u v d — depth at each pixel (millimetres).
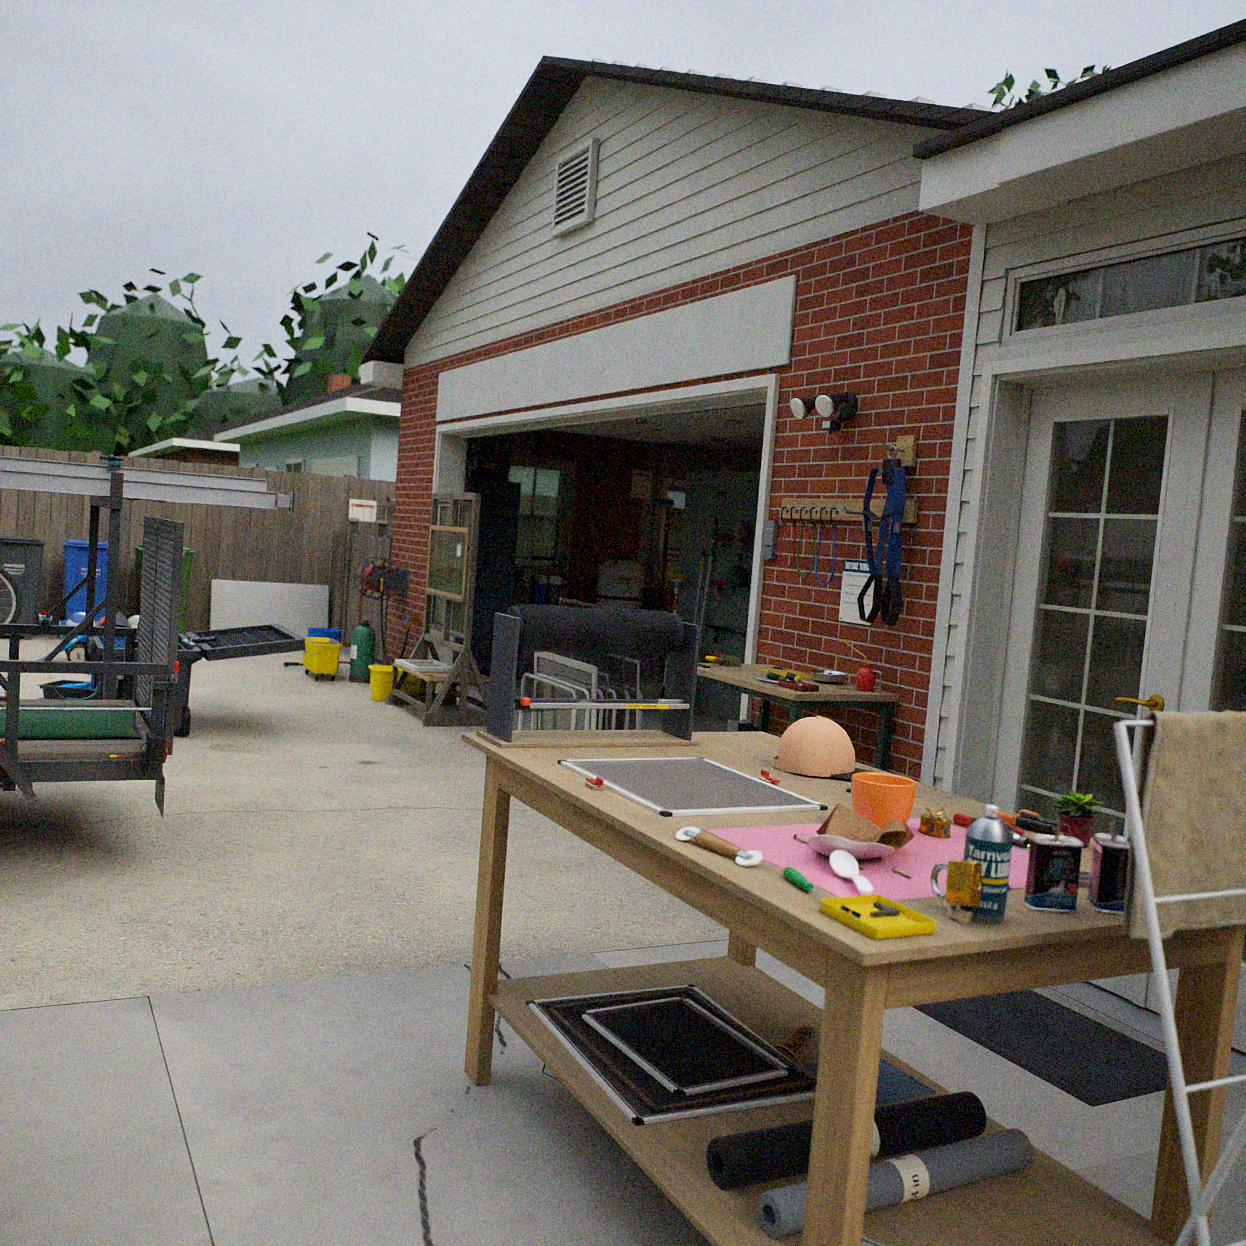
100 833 4918
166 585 4547
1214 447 3668
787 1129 2199
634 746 2989
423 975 3651
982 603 4345
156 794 4629
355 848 4990
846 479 5040
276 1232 2291
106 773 4301
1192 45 3226
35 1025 3100
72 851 4639
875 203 4948
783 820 2301
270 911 4124
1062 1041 3507
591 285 7393
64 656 10196
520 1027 2758
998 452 4309
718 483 9595
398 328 10573
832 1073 1700
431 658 10017
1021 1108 3062
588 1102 2419
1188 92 3267
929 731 4524
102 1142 2562
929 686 4533
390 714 8488
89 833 4905
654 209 6677
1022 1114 3029
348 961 3717
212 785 5915
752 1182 2138
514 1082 2991
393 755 7021
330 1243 2270
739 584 9108
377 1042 3158
